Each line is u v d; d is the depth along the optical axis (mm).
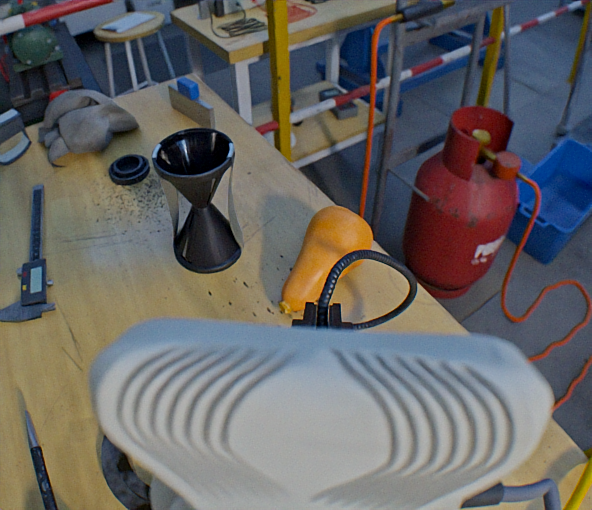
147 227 532
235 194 557
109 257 499
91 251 511
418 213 1128
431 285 1248
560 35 2527
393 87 1032
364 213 1582
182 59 3019
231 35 1247
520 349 992
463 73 2305
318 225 414
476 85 2179
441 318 359
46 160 691
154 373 78
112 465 293
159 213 550
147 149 674
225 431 71
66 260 503
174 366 75
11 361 394
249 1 1406
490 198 969
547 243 1158
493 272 1224
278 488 66
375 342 74
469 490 54
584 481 174
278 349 76
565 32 2555
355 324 364
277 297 418
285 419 65
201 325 88
